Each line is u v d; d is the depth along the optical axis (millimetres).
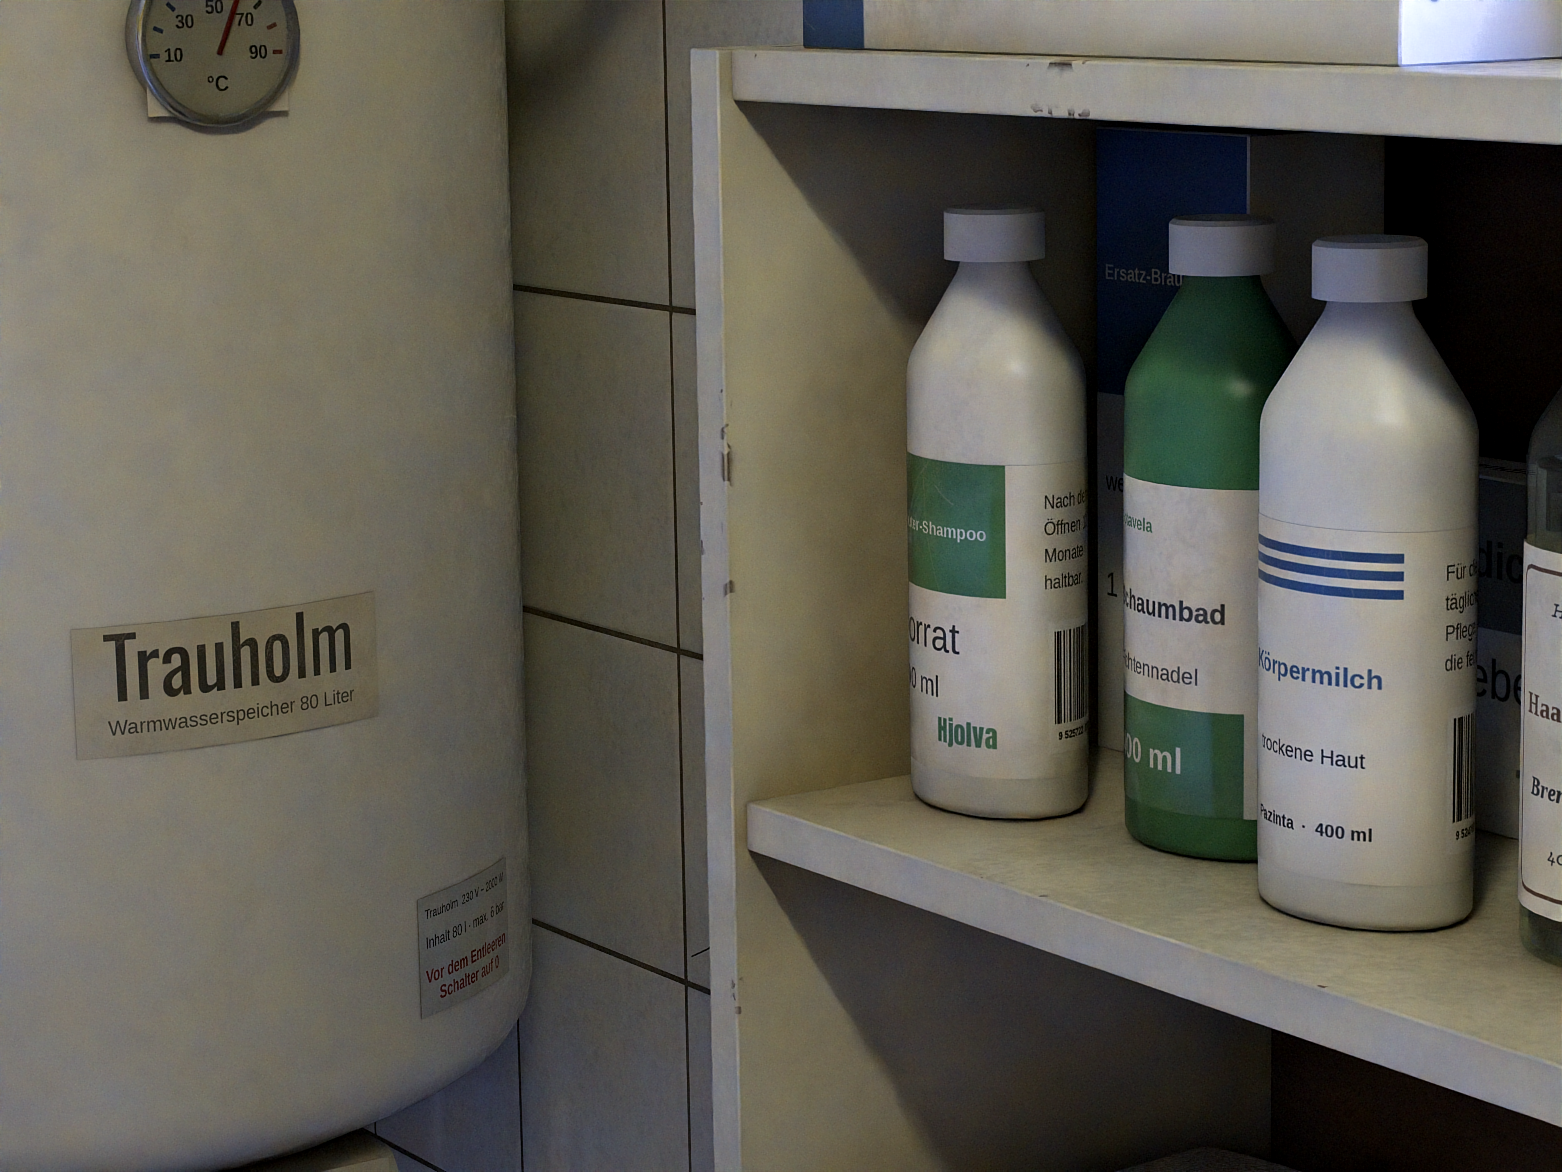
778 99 1164
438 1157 1927
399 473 1511
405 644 1523
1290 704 1060
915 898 1152
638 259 1674
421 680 1534
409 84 1498
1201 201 1221
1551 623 1001
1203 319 1121
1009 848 1157
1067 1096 1319
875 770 1252
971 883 1127
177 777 1458
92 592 1434
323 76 1458
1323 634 1047
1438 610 1037
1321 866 1058
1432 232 1256
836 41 1158
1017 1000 1300
